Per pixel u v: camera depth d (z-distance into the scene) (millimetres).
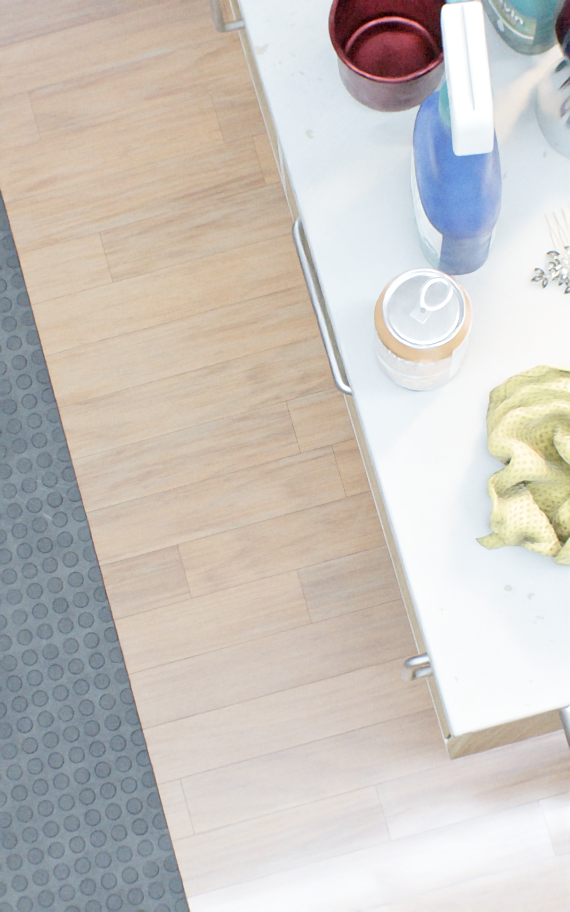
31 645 2343
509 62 1522
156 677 2333
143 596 2351
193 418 2386
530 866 2277
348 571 2345
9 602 2353
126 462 2380
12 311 2415
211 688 2328
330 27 1449
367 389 1482
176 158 2444
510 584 1452
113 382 2398
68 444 2387
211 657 2335
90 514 2371
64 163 2449
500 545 1448
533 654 1443
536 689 1438
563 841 2280
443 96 1282
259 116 2449
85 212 2437
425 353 1375
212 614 2343
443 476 1468
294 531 2356
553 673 1440
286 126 1521
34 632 2345
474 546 1458
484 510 1463
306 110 1522
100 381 2399
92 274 2423
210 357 2398
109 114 2457
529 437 1463
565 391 1444
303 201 1510
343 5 1465
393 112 1519
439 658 1445
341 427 2376
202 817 2303
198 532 2361
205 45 2468
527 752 2300
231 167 2439
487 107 1239
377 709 2316
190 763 2314
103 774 2313
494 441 1441
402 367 1410
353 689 2321
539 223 1499
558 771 2294
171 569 2355
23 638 2345
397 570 2194
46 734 2324
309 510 2360
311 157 1516
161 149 2447
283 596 2344
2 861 2300
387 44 1525
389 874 2282
